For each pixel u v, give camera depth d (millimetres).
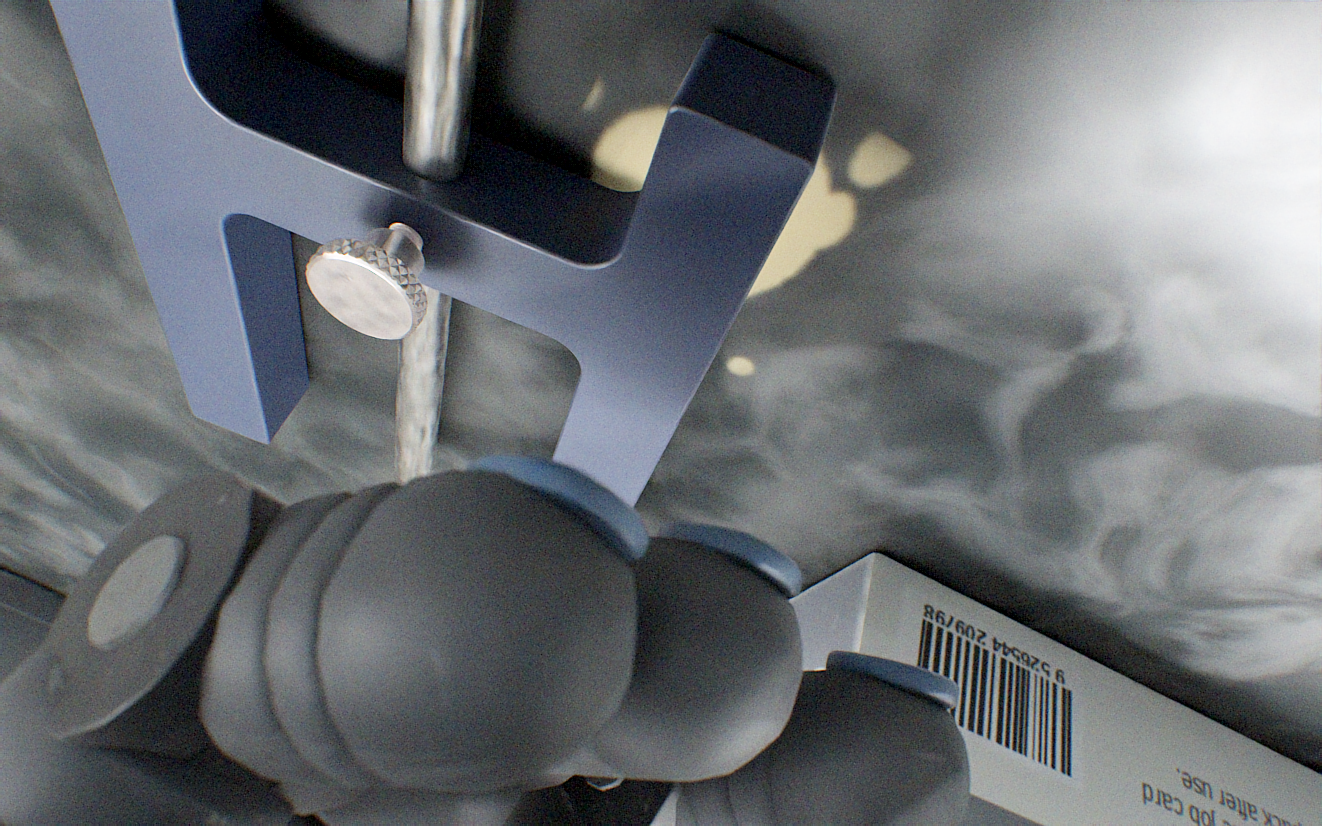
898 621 168
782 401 146
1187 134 92
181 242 128
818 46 96
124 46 101
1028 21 88
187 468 237
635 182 117
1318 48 83
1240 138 91
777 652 67
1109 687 183
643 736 65
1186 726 188
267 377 159
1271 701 181
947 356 128
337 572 51
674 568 68
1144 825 170
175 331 148
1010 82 93
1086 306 114
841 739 75
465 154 110
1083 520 150
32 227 165
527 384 162
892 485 156
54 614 388
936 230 111
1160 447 131
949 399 135
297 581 52
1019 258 111
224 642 53
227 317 140
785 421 150
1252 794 186
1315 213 95
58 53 127
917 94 97
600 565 52
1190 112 91
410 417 158
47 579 377
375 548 51
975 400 133
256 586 54
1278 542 141
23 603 383
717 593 67
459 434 183
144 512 66
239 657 52
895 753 74
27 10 122
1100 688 182
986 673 171
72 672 58
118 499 272
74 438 242
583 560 51
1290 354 111
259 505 60
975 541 163
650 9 98
